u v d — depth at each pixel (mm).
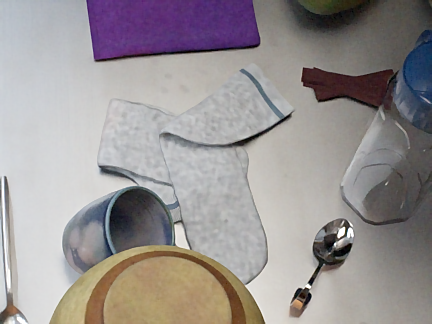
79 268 991
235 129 1100
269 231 1076
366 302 1052
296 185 1102
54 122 1108
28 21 1160
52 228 1056
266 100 1136
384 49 1187
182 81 1145
